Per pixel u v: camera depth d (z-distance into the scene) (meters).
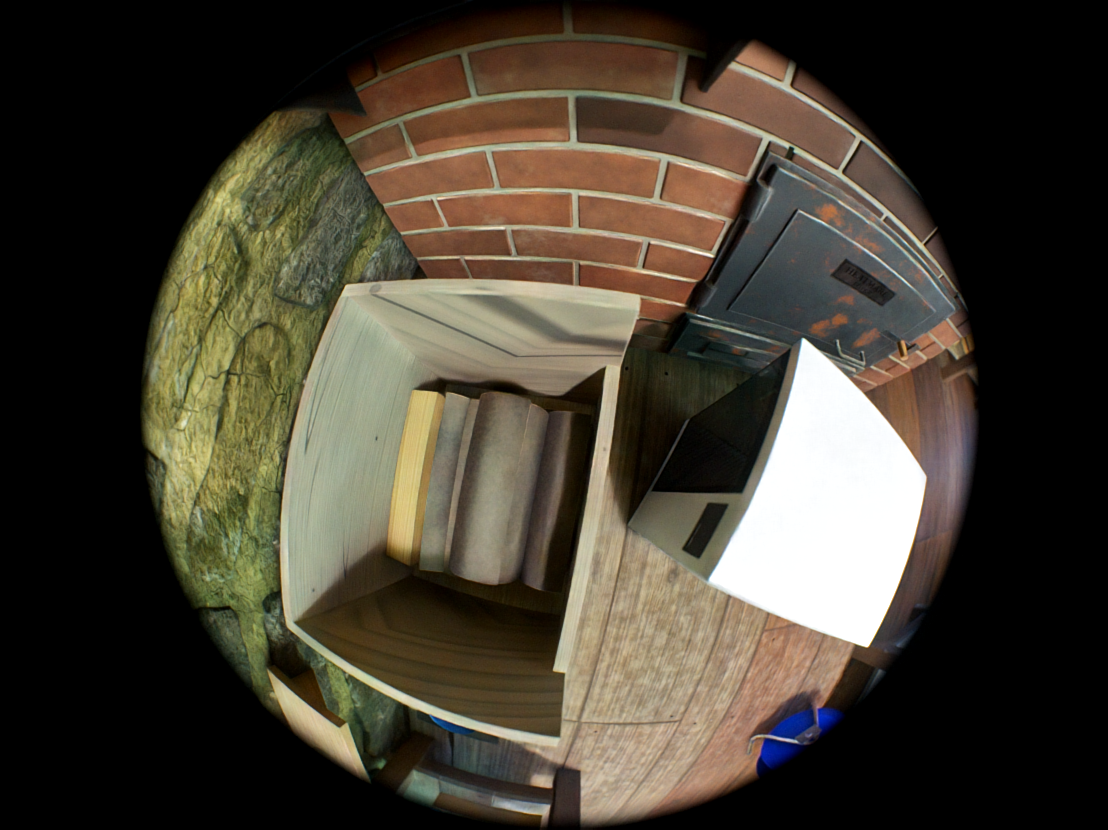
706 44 0.087
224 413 0.188
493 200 0.364
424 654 0.312
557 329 0.381
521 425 0.526
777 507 0.225
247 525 0.219
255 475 0.239
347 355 0.369
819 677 0.441
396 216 0.393
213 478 0.167
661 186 0.301
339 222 0.307
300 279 0.274
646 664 0.562
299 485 0.290
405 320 0.409
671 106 0.183
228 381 0.191
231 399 0.197
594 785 0.400
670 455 0.657
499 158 0.288
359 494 0.428
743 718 0.450
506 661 0.354
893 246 0.174
